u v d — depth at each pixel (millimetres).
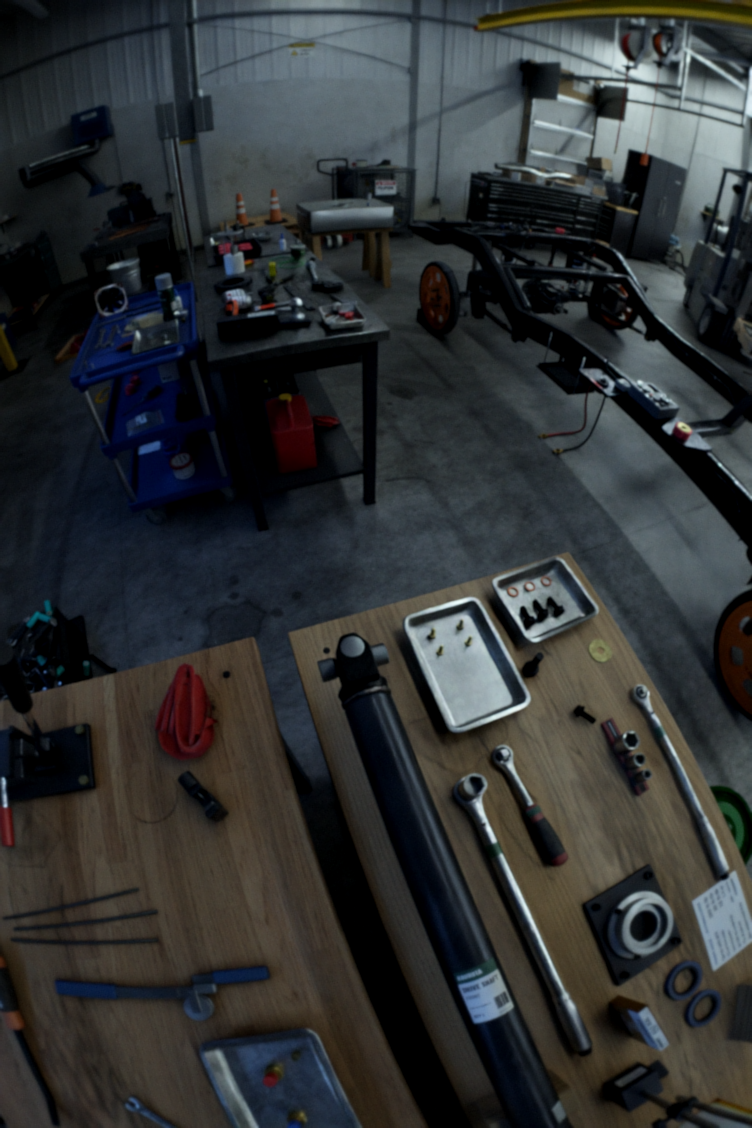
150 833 507
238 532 2003
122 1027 334
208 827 519
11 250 3746
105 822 508
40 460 2376
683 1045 318
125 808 523
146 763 564
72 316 3961
